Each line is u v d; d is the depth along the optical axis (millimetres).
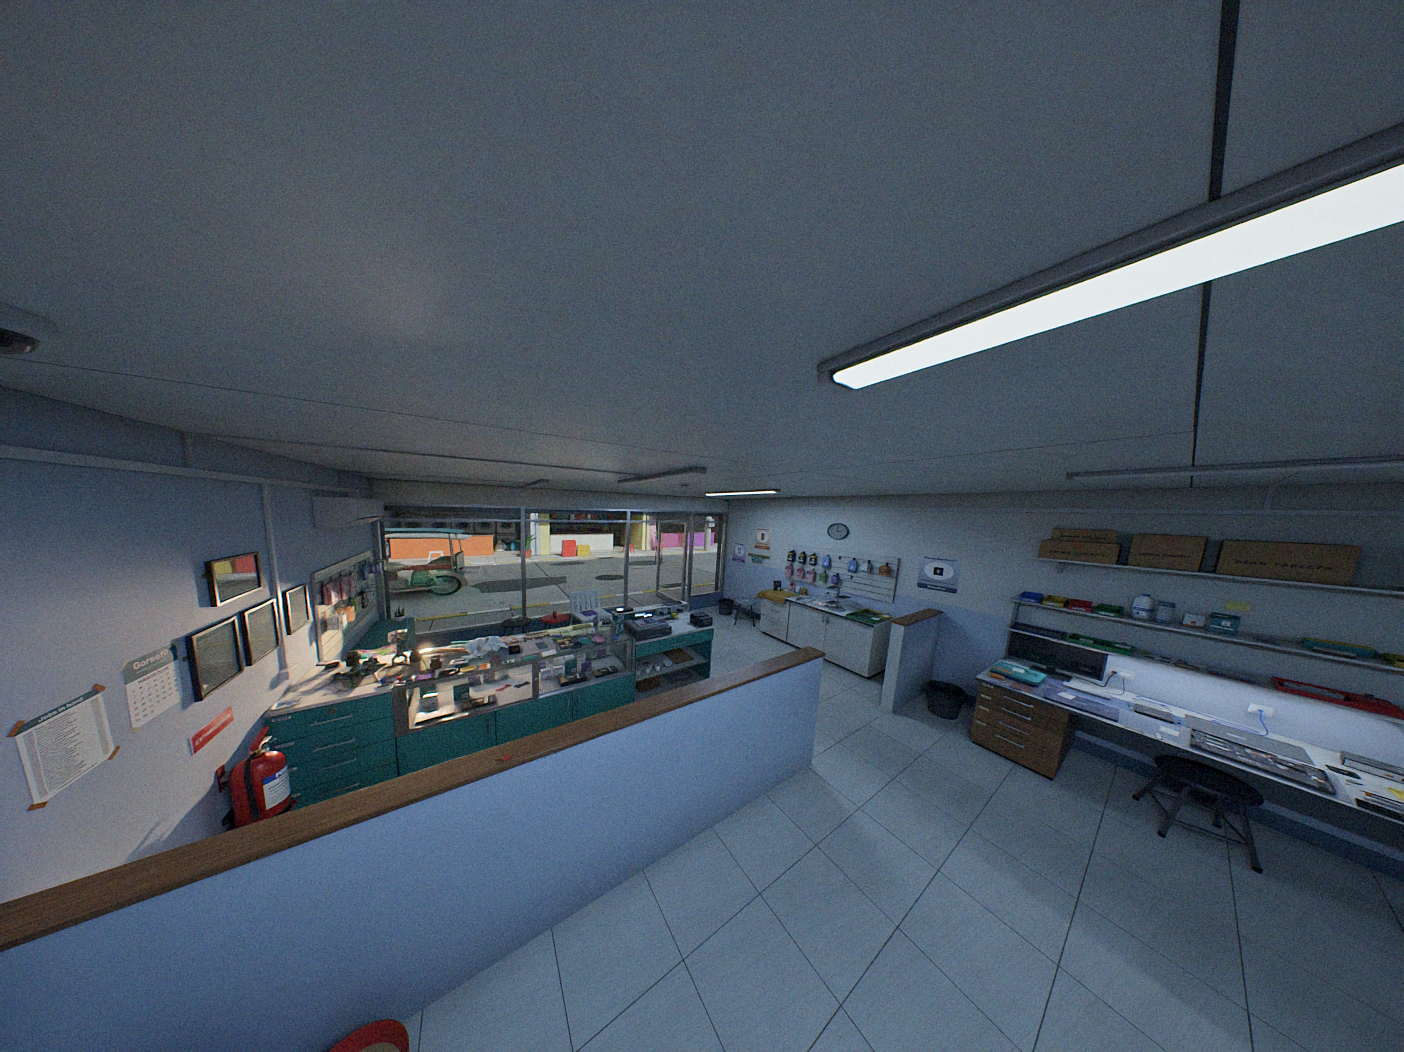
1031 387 590
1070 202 246
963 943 1332
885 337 434
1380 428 767
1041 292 323
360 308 408
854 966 1255
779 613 4381
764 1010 1137
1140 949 1330
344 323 443
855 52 170
